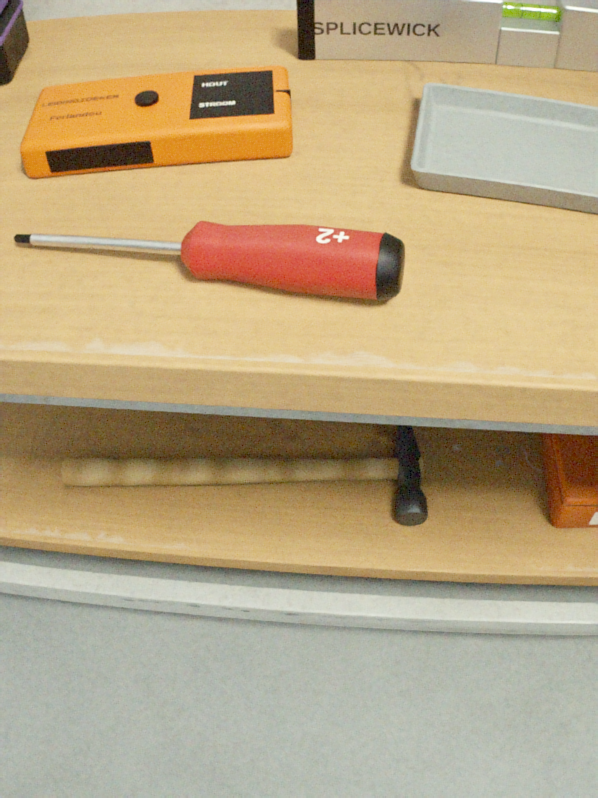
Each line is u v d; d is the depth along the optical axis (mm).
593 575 629
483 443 711
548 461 671
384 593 753
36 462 707
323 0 447
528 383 322
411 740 665
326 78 468
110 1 551
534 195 383
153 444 717
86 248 377
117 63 490
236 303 352
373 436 718
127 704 688
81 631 732
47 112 413
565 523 647
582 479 628
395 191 398
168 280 362
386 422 416
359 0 446
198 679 703
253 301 352
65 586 654
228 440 718
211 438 720
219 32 511
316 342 337
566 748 652
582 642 714
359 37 468
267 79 423
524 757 650
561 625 630
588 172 404
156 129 397
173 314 349
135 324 346
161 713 684
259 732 673
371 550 650
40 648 720
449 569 637
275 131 400
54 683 699
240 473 674
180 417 735
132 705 688
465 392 329
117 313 350
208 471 674
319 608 641
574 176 402
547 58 473
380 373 326
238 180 406
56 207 398
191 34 511
